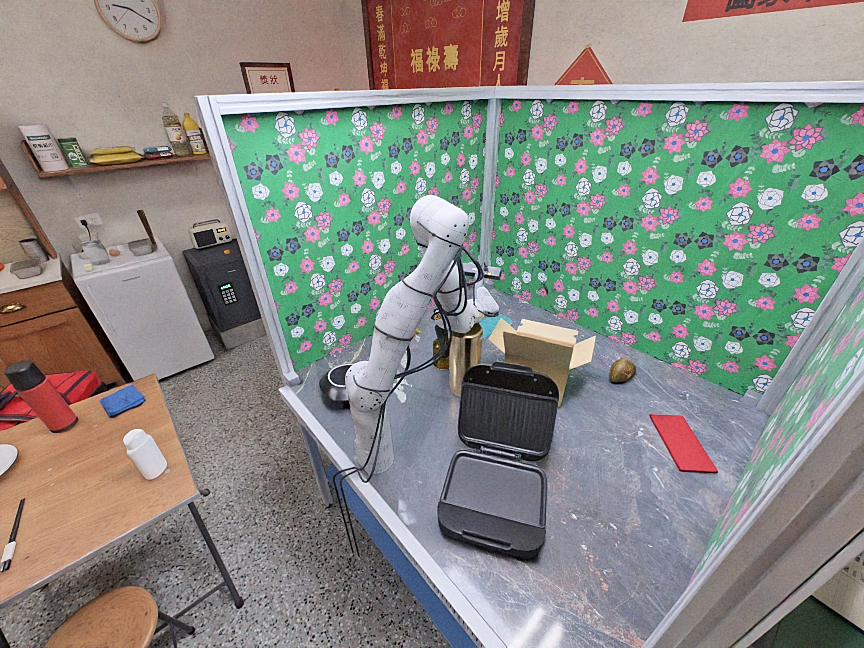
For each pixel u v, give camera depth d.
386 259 1.482
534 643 0.710
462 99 1.372
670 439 1.092
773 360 1.147
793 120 0.929
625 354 1.449
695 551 0.842
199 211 2.762
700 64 1.401
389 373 0.845
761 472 0.703
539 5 1.751
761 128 0.977
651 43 1.488
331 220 1.258
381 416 0.935
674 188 1.172
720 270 1.163
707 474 1.004
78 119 2.182
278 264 1.196
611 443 1.096
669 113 1.110
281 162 1.081
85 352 2.288
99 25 2.091
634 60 1.551
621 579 0.798
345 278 1.388
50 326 2.126
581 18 1.641
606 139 1.266
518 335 1.070
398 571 1.349
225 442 2.143
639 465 1.032
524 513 0.885
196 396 2.468
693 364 1.330
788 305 1.071
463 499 0.917
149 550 1.649
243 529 1.719
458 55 2.169
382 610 1.444
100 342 2.337
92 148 2.267
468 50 2.107
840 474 0.226
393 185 1.367
